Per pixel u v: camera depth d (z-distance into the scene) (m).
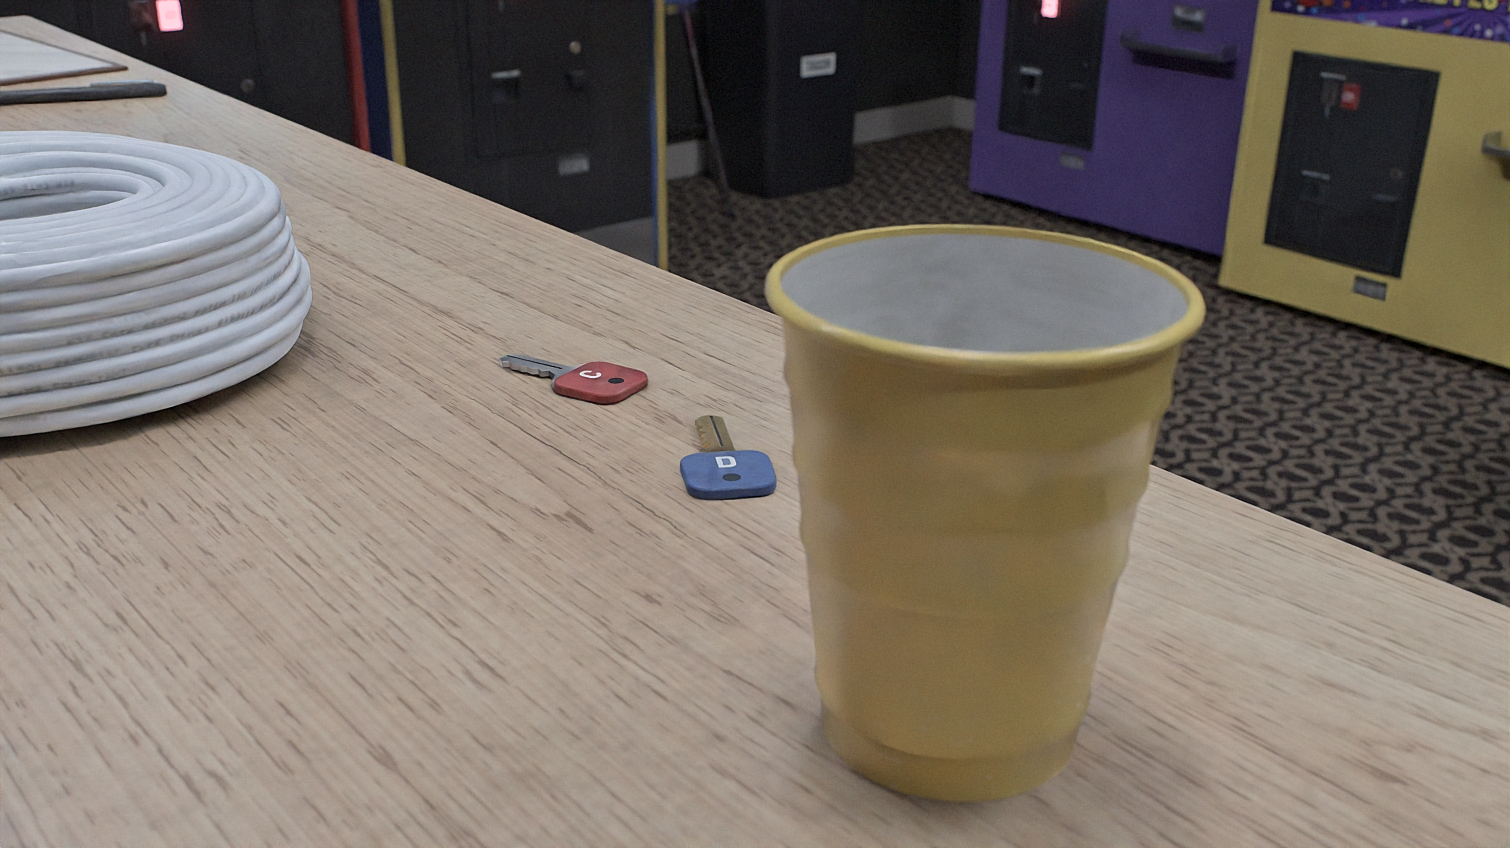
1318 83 3.079
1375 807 0.281
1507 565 2.242
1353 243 3.109
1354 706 0.312
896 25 4.760
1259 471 2.541
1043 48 3.850
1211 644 0.333
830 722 0.293
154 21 2.549
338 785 0.284
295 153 0.758
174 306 0.432
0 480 0.405
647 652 0.328
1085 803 0.281
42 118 0.829
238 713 0.305
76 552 0.368
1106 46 3.703
